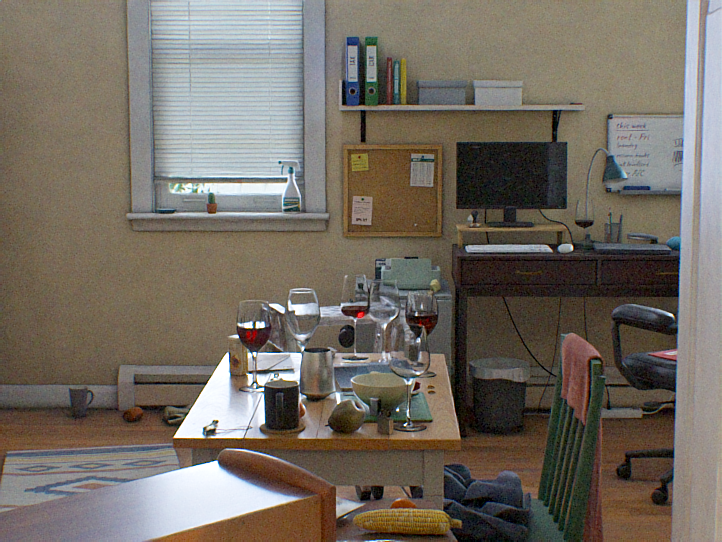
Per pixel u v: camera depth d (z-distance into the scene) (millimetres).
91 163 6214
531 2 6070
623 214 6186
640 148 6134
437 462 2933
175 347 6317
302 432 2949
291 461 2947
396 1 6084
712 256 1097
